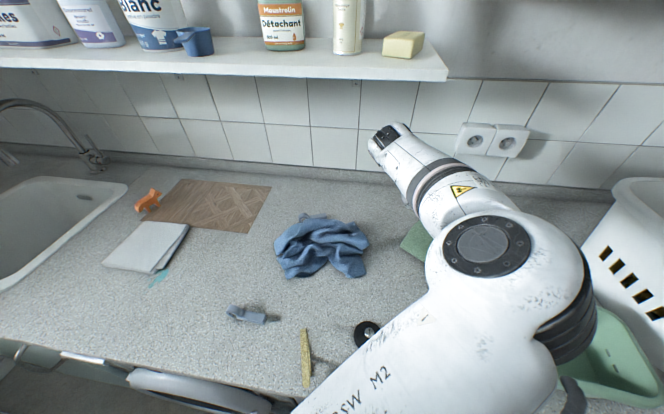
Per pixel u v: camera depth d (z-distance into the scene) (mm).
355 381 147
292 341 490
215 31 626
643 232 453
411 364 134
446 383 124
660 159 662
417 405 124
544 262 130
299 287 576
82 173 929
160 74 718
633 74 554
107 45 525
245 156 875
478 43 559
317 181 873
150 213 764
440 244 175
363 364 152
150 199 752
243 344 488
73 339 499
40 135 964
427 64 402
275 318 524
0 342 691
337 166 843
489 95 621
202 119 800
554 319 126
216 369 457
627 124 617
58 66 475
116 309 543
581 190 753
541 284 127
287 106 724
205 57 458
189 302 552
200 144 870
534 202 778
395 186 847
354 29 427
